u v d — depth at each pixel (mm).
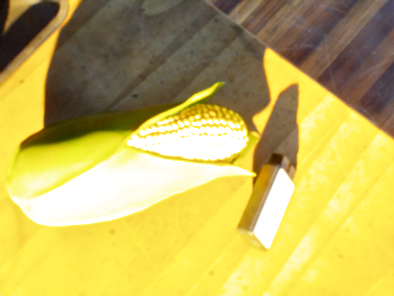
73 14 671
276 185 588
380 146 626
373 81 1599
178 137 571
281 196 596
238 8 1661
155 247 597
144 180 566
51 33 639
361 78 1601
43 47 659
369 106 1579
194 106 589
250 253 595
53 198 560
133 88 645
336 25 1646
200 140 574
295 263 593
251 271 591
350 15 1654
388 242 599
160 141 568
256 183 590
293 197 611
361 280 588
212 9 672
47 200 561
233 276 589
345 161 622
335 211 607
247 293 585
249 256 595
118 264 593
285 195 600
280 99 641
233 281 588
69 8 673
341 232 601
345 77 1602
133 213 587
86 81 648
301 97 642
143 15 670
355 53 1622
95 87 646
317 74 1605
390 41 1632
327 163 621
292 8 1661
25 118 636
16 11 669
